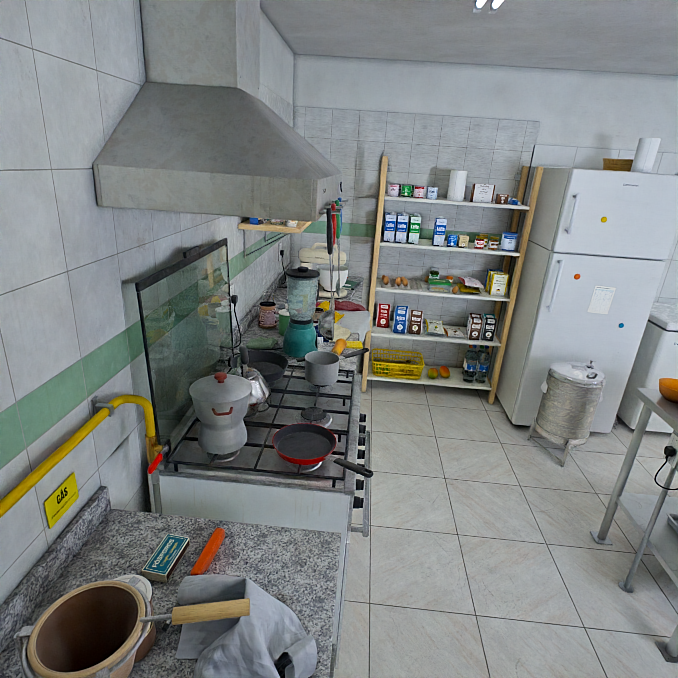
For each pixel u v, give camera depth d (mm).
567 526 2448
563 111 3216
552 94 3184
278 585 994
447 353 3933
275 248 3106
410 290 3418
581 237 2817
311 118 3346
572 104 3197
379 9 2160
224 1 1121
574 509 2577
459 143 3333
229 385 1354
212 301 1890
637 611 1992
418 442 3104
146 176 1000
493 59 2976
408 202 3508
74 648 573
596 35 2331
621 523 2496
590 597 2043
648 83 3118
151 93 1165
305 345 2098
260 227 2149
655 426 3343
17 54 772
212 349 1944
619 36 2322
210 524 1145
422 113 3287
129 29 1104
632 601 2037
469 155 3357
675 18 2016
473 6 2036
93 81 982
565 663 1759
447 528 2380
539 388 3203
